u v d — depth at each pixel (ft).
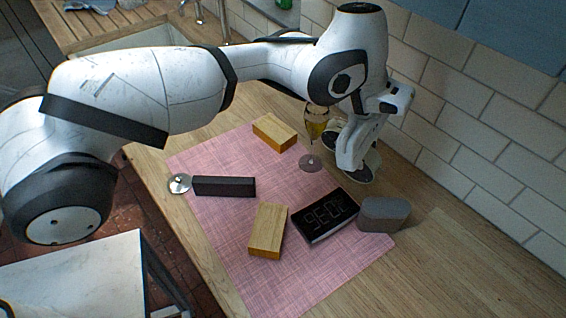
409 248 2.478
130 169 6.709
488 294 2.263
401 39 2.475
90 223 1.182
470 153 2.461
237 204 2.714
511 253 2.456
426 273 2.355
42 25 7.493
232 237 2.523
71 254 2.828
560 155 1.975
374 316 2.169
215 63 1.365
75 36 4.406
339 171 2.949
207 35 4.439
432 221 2.627
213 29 4.542
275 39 1.756
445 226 2.599
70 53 4.358
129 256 2.819
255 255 2.418
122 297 2.600
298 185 2.840
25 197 1.051
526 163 2.159
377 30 1.628
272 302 2.217
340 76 1.594
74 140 1.141
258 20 3.925
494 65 2.028
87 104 1.087
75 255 2.822
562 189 2.055
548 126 1.947
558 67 0.909
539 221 2.280
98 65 1.118
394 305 2.214
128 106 1.137
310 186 2.834
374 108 1.881
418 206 2.716
